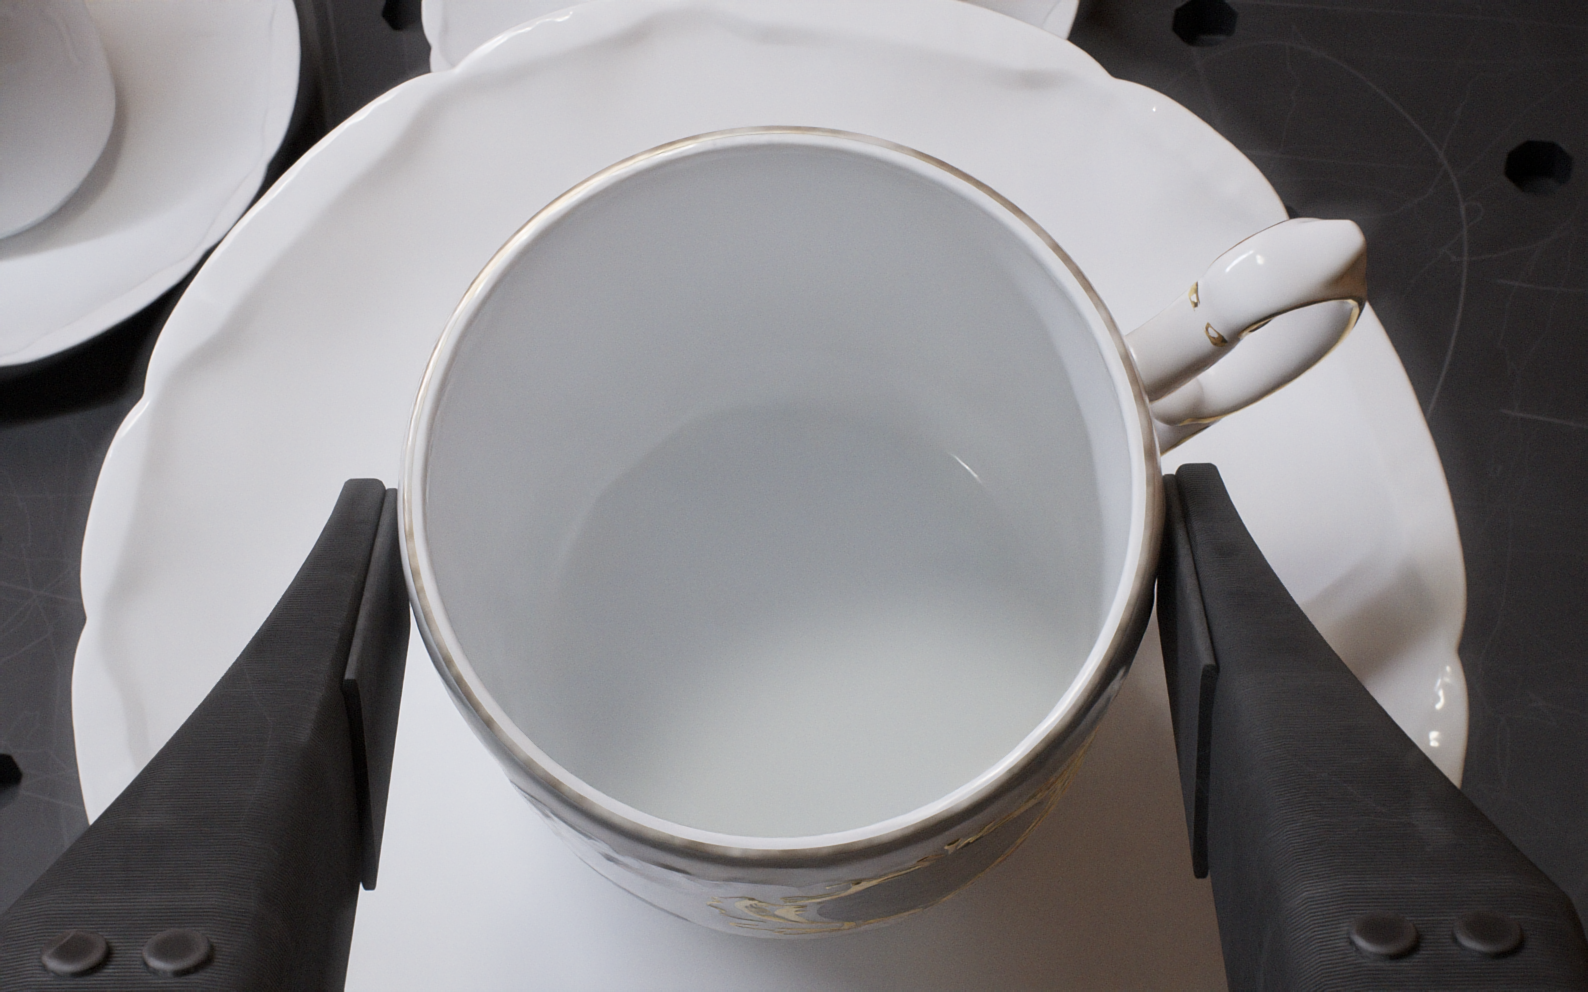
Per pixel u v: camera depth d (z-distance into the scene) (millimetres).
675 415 355
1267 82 702
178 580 349
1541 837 615
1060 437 329
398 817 351
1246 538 286
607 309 324
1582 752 621
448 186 358
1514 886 239
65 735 670
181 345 350
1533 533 644
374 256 356
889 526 352
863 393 354
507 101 357
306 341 355
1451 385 662
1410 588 340
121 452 348
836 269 327
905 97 356
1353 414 344
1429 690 336
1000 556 351
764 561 352
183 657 347
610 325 328
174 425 350
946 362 342
